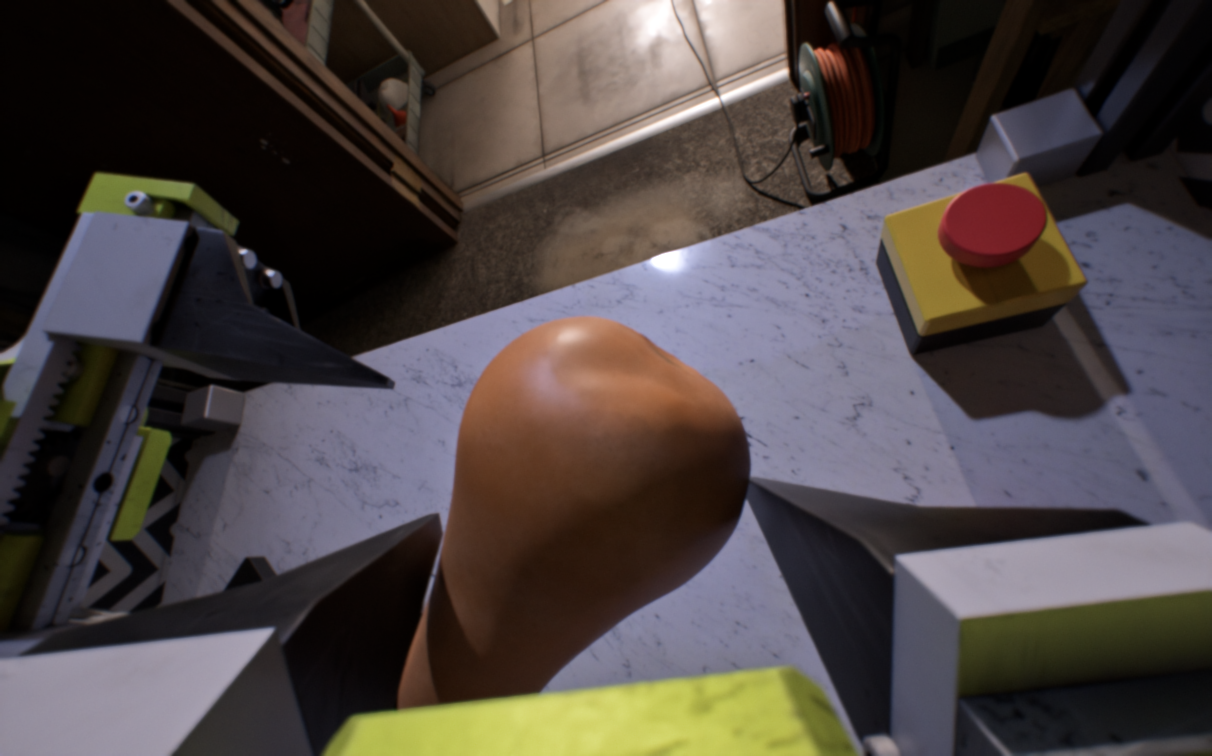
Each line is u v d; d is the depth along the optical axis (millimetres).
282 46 1029
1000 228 230
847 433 301
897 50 828
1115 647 52
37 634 124
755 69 1277
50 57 860
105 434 141
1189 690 51
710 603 302
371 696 81
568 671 323
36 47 844
